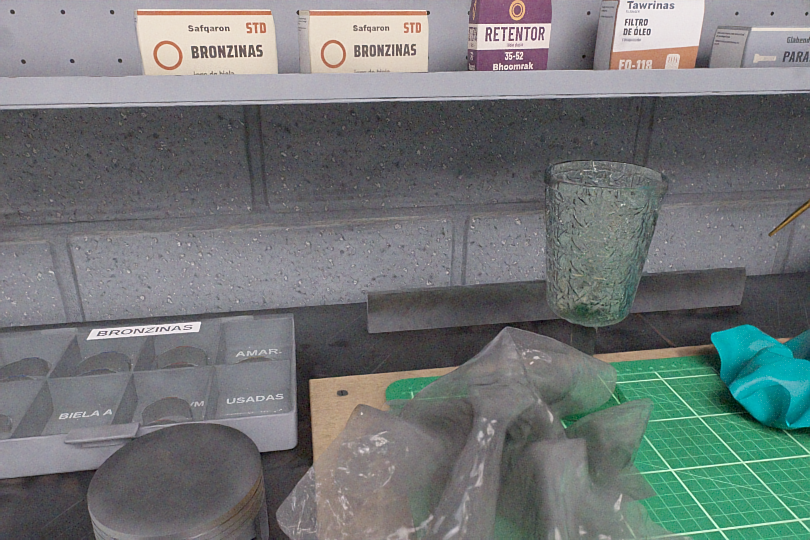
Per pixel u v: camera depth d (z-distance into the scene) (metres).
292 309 0.656
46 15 0.510
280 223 0.634
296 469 0.430
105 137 0.573
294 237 0.639
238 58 0.475
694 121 0.664
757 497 0.378
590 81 0.483
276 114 0.590
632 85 0.490
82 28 0.518
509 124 0.631
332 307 0.660
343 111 0.599
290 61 0.554
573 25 0.583
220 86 0.440
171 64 0.459
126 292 0.632
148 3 0.518
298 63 0.556
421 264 0.674
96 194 0.592
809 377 0.434
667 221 0.705
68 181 0.583
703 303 0.661
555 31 0.582
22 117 0.555
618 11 0.496
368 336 0.603
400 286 0.680
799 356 0.499
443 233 0.664
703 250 0.728
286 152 0.605
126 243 0.613
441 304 0.610
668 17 0.494
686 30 0.497
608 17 0.521
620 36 0.503
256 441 0.439
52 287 0.618
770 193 0.717
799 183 0.715
